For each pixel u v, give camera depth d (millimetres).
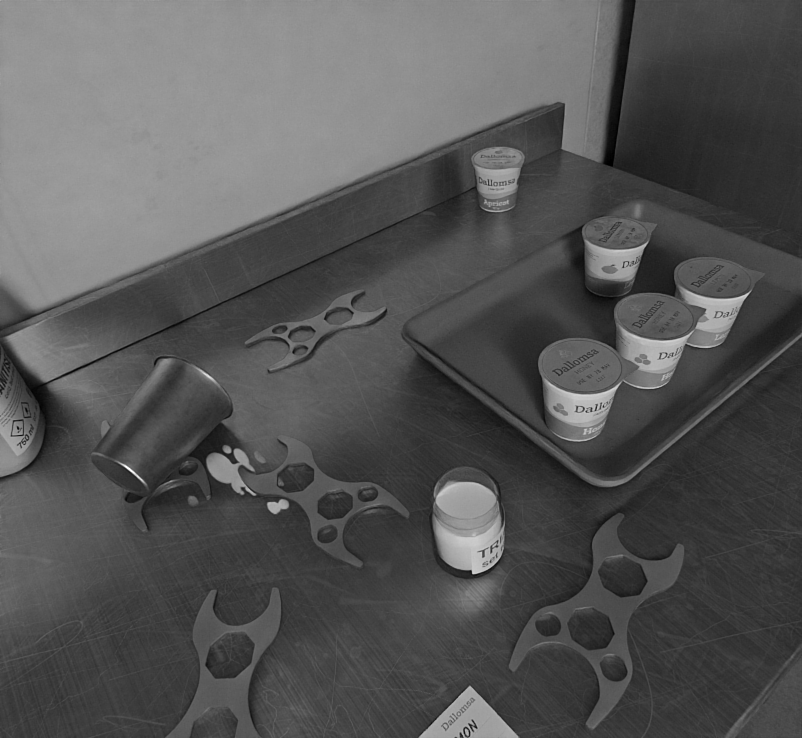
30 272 686
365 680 423
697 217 828
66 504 555
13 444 570
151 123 689
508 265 725
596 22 1037
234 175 777
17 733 415
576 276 746
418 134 921
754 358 618
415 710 406
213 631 452
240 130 754
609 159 1240
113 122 665
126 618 470
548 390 532
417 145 930
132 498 554
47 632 466
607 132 1194
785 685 1238
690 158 1026
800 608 436
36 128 625
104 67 636
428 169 867
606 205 870
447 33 868
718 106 951
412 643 439
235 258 749
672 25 950
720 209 839
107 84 645
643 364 575
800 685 1236
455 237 839
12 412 566
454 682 417
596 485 510
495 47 931
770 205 957
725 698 398
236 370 672
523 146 961
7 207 643
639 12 982
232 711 411
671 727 388
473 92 947
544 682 413
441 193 903
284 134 792
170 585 487
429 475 547
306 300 758
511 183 851
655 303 586
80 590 490
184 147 723
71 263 708
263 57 729
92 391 665
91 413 639
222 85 716
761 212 973
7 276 674
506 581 468
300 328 717
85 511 547
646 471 532
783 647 418
